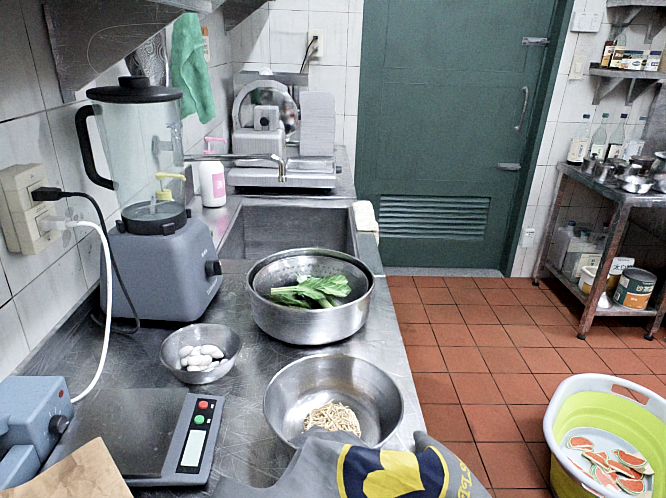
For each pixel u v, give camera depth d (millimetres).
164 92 785
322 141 1885
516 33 2442
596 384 1734
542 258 2799
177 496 581
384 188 2804
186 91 1367
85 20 776
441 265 3052
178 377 758
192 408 691
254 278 934
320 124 1854
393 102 2581
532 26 2428
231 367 811
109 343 860
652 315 2321
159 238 862
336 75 2407
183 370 729
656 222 2426
